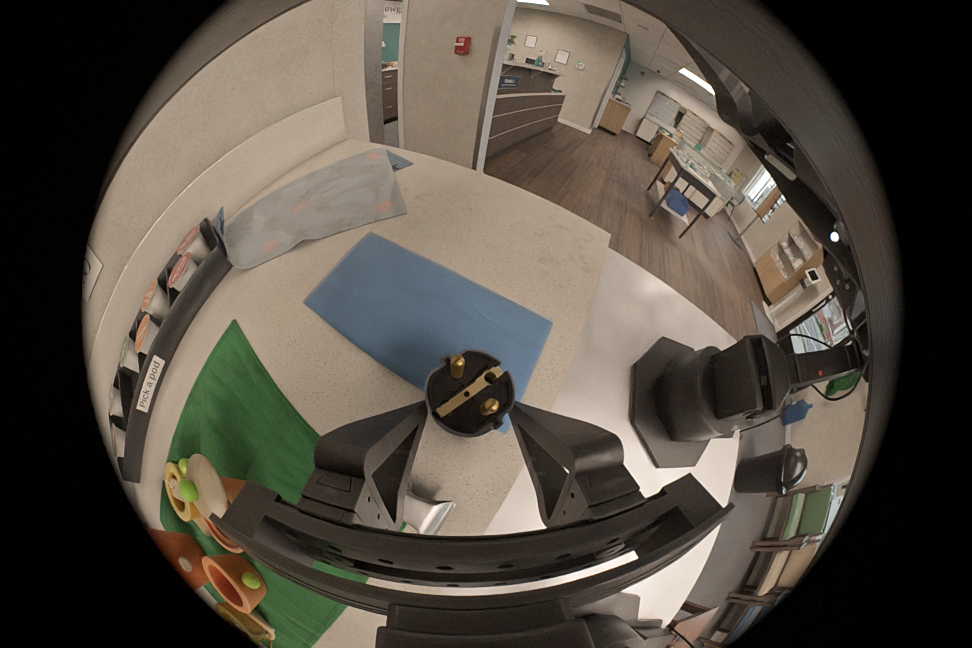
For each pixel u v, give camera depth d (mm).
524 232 246
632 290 361
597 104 3043
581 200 1990
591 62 2376
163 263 93
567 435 74
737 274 2226
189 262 106
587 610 100
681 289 1655
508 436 145
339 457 53
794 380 109
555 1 1210
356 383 144
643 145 4720
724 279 2004
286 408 120
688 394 206
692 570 112
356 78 258
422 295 186
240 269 164
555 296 209
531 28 2155
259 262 172
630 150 3782
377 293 180
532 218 262
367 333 161
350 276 183
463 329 177
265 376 126
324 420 126
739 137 3017
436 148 1659
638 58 2759
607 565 145
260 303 154
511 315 190
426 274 197
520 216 260
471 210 252
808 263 1212
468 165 1681
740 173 3310
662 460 215
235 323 136
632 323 325
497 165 2071
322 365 144
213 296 140
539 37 2289
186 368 94
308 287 172
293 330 151
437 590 77
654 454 219
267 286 163
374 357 154
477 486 125
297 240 188
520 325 186
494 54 869
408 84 1211
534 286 211
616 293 349
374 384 147
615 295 347
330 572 63
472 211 251
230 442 88
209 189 136
